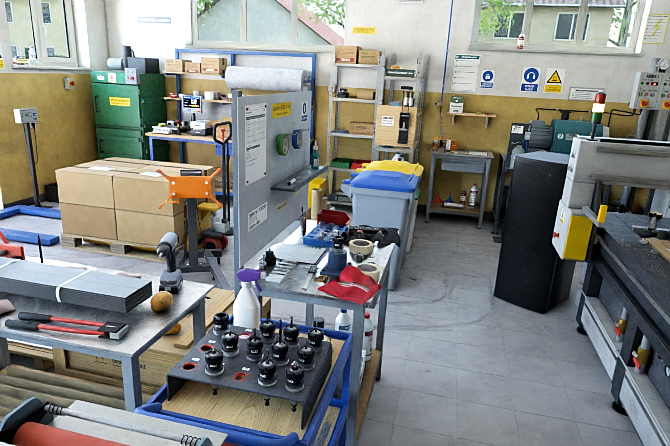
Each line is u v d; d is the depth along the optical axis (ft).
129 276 6.799
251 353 4.613
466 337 10.960
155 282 6.845
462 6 18.400
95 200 14.256
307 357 4.458
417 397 8.833
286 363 4.585
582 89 18.184
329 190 21.689
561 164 11.232
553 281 12.098
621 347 8.942
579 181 10.252
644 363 8.045
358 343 6.139
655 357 7.901
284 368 4.529
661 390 7.574
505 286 13.006
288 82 19.555
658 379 7.713
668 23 17.004
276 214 7.246
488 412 8.528
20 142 18.375
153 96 21.323
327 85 20.430
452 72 19.123
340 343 5.531
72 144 20.904
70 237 14.801
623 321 8.987
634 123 18.102
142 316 5.911
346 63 18.722
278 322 5.789
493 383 9.349
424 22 18.868
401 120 17.053
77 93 20.849
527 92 18.678
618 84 17.878
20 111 17.351
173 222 13.830
